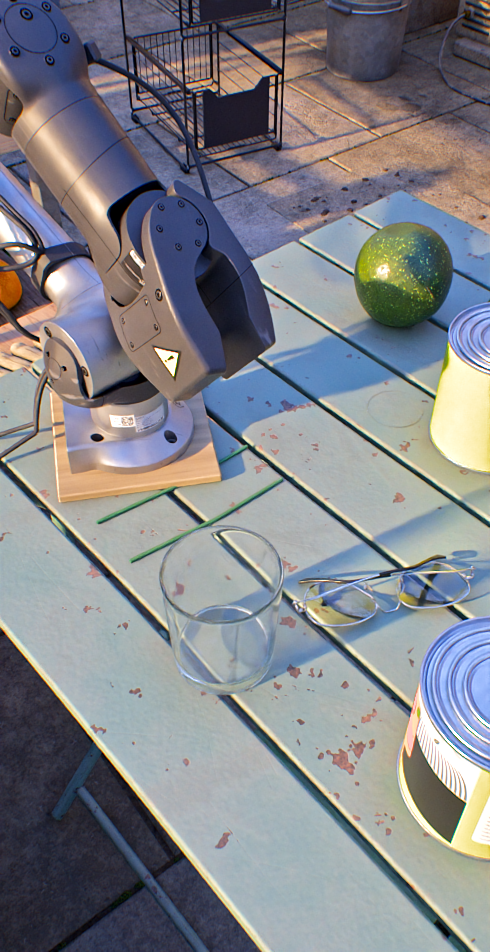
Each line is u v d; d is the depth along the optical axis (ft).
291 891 1.730
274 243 7.738
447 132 9.167
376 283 2.790
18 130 1.976
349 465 2.524
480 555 2.303
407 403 2.710
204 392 2.735
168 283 1.917
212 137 8.360
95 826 4.222
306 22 11.123
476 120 9.353
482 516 2.408
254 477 2.486
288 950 1.661
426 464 2.530
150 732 1.950
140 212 1.978
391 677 2.051
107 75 9.999
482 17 10.096
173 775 1.884
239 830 1.807
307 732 1.954
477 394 2.333
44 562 2.270
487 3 9.978
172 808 1.836
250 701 2.004
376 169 8.623
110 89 9.761
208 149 8.881
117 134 1.986
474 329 2.403
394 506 2.417
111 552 2.294
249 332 2.062
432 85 9.926
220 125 8.321
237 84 9.903
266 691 2.021
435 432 2.556
